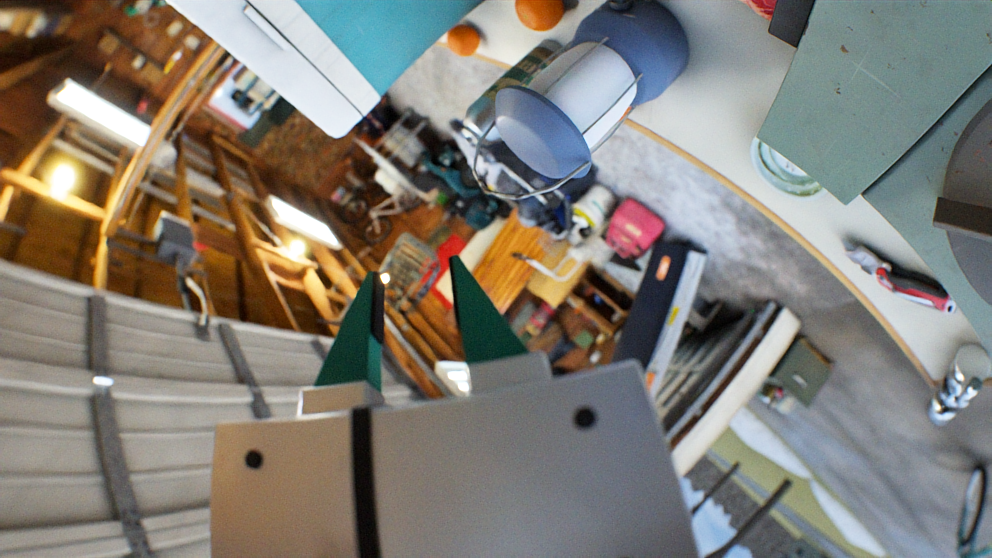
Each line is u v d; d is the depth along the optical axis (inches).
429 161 206.80
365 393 4.31
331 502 2.86
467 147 133.55
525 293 231.19
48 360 17.62
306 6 9.76
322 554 2.53
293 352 70.29
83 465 15.75
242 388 47.20
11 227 19.50
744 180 14.18
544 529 2.69
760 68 8.52
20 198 40.98
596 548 2.54
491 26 18.29
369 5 11.63
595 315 198.47
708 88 11.38
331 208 292.67
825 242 12.05
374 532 2.67
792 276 60.88
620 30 9.52
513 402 3.44
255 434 3.27
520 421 3.32
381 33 13.14
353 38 12.38
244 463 3.05
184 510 24.09
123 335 32.65
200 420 36.20
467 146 132.42
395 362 105.75
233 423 3.34
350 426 3.34
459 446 3.20
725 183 15.59
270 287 102.39
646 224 94.16
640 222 94.79
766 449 183.18
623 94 10.22
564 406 3.38
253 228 185.71
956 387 5.90
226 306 140.31
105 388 23.76
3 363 10.62
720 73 10.21
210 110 154.47
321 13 10.45
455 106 141.48
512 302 232.53
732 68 9.54
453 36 19.37
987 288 3.06
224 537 2.50
